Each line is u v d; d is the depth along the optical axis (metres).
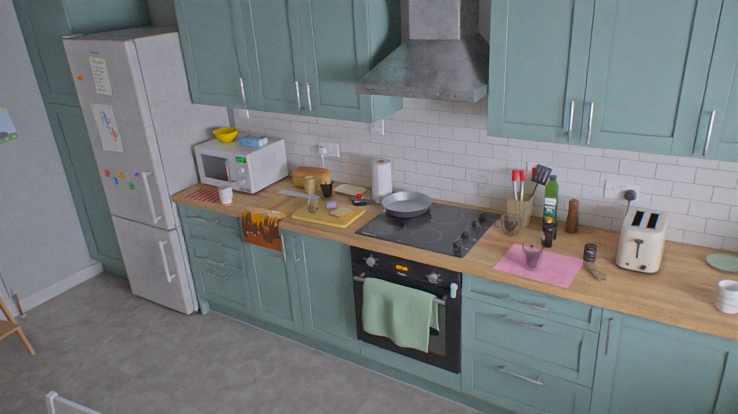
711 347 2.031
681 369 2.123
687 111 2.016
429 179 3.099
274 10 2.841
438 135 2.964
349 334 3.057
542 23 2.173
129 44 3.029
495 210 2.937
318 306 3.120
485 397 2.697
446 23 2.463
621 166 2.523
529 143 2.712
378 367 3.129
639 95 2.087
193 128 3.499
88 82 3.326
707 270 2.288
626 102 2.119
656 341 2.134
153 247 3.639
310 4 2.709
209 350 3.436
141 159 3.337
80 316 3.872
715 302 2.054
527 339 2.447
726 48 1.887
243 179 3.299
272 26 2.886
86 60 3.253
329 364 3.247
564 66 2.189
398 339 2.705
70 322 3.812
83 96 3.409
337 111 2.858
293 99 2.996
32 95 3.781
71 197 4.133
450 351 2.676
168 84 3.285
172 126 3.360
